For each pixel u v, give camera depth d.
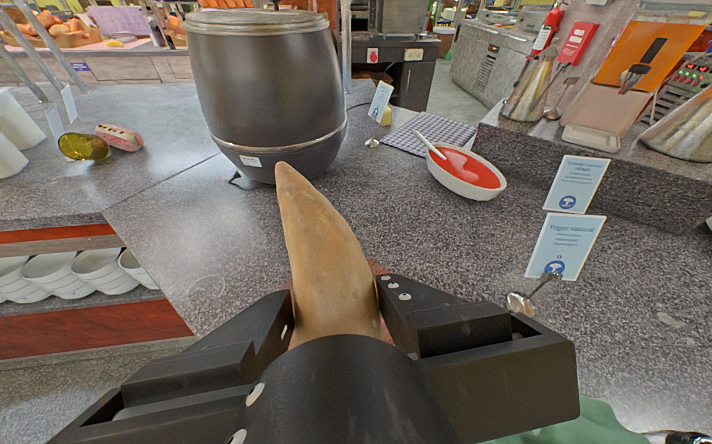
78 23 2.038
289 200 0.167
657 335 0.388
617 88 0.558
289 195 0.168
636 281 0.458
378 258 0.488
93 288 0.847
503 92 3.089
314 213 0.162
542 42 2.404
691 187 0.491
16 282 0.752
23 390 1.046
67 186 0.642
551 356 0.074
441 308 0.093
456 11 6.024
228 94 0.445
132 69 2.098
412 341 0.088
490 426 0.072
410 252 0.500
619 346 0.375
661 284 0.454
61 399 1.026
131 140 0.758
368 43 2.173
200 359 0.078
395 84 2.680
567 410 0.075
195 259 0.480
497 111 0.722
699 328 0.396
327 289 0.138
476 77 3.607
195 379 0.073
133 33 2.233
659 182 0.518
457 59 3.994
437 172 0.638
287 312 0.142
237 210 0.584
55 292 0.780
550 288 0.445
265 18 0.422
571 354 0.074
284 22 0.408
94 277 0.754
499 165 0.700
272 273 0.460
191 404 0.069
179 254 0.489
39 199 0.603
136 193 0.626
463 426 0.071
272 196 0.624
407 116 1.010
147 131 0.879
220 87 0.441
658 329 0.394
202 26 0.403
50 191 0.626
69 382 1.069
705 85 1.994
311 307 0.136
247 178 0.679
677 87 2.181
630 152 0.554
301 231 0.155
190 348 0.099
